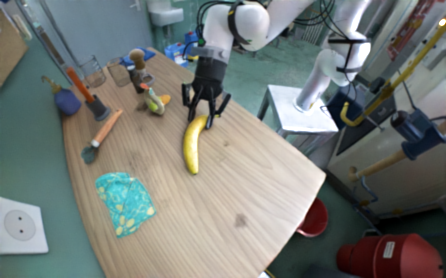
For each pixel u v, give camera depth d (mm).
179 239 238
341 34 330
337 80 423
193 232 247
